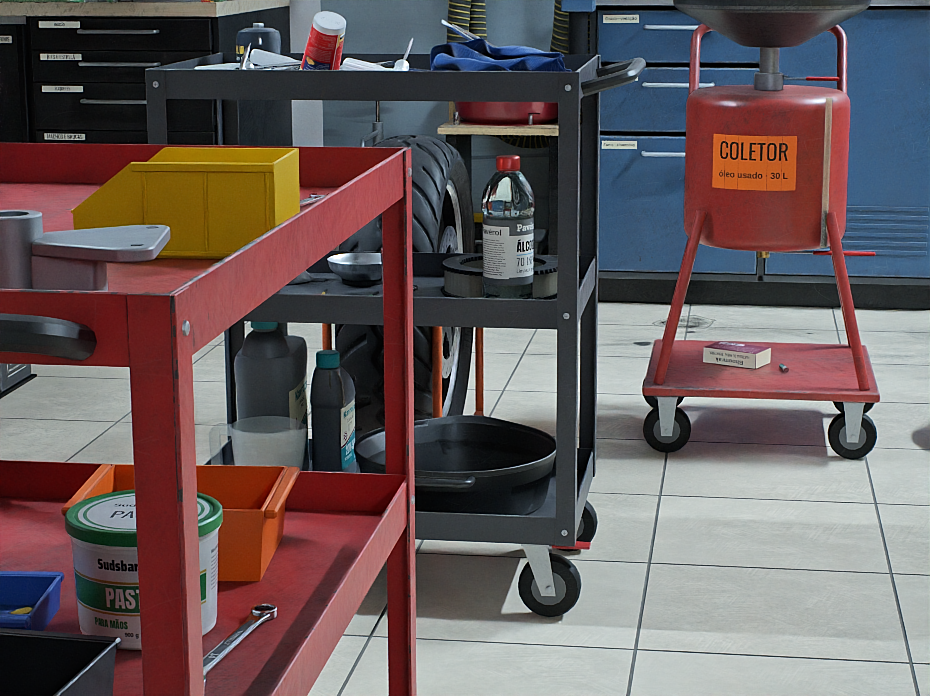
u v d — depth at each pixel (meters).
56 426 4.180
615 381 4.586
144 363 1.120
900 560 3.267
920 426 4.157
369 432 3.220
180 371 1.122
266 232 1.342
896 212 5.336
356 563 1.679
